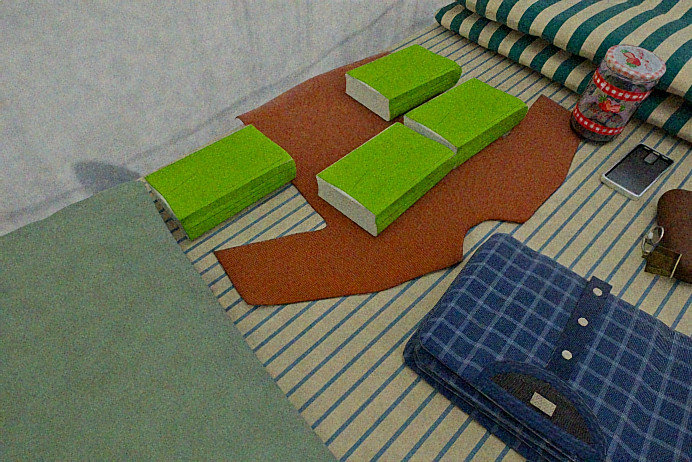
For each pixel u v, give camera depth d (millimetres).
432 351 470
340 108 798
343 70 871
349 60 1140
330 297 561
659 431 426
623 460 411
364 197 605
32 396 357
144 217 534
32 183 738
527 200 669
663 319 556
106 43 691
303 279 575
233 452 350
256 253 599
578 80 812
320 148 731
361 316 549
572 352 469
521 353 469
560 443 413
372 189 616
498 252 550
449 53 931
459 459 452
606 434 422
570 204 674
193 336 413
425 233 626
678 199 629
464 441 463
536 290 517
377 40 1181
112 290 423
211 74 859
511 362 460
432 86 797
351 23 1069
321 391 491
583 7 820
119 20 685
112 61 713
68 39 651
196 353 399
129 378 370
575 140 759
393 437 464
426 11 1276
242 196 622
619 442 418
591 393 445
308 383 496
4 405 353
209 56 833
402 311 555
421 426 471
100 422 347
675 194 637
